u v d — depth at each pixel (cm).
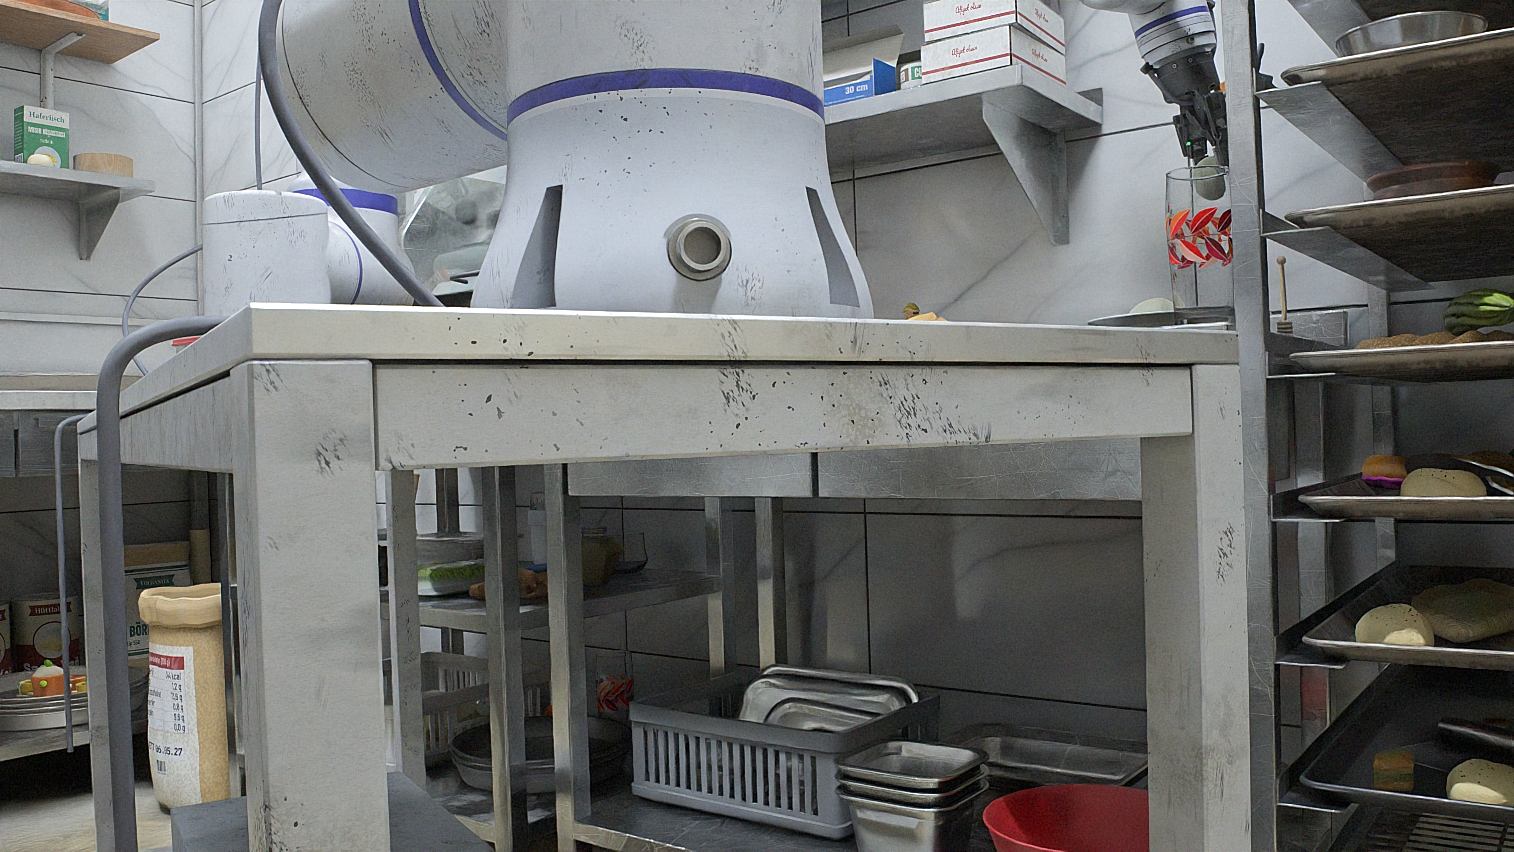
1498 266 133.7
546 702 240.6
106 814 155.1
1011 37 163.4
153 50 343.6
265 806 33.8
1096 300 187.1
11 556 309.6
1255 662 106.1
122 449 82.8
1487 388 154.3
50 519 317.9
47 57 318.3
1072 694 190.5
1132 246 183.4
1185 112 159.2
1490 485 103.9
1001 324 49.4
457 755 207.0
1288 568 170.1
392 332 36.0
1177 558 57.1
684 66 51.9
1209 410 56.4
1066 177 189.4
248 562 34.6
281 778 34.0
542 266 53.5
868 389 45.8
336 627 34.9
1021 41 165.9
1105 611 187.0
